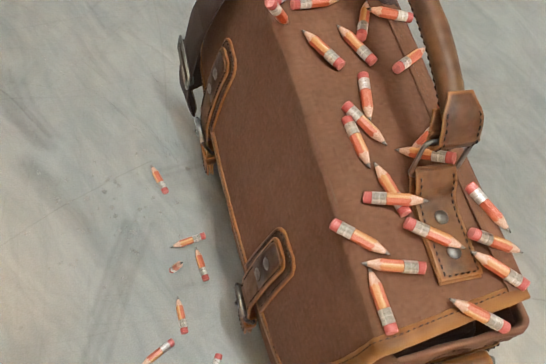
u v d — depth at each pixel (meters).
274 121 0.465
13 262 0.653
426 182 0.387
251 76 0.498
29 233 0.670
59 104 0.749
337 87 0.431
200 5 0.557
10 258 0.655
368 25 0.467
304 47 0.443
